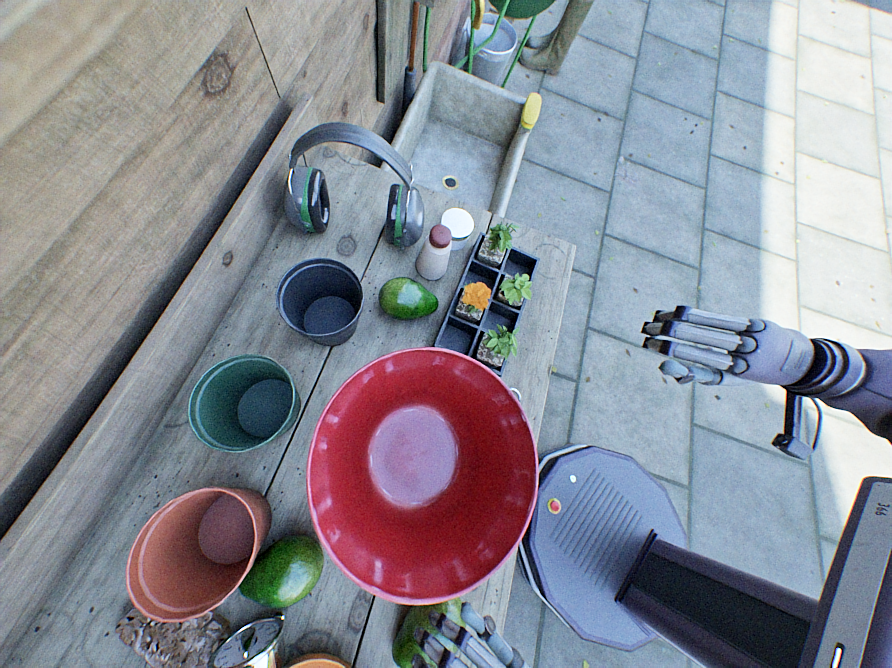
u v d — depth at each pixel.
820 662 0.486
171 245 0.449
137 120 0.357
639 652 1.307
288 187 0.521
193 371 0.520
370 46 0.863
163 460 0.480
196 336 0.499
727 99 2.388
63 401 0.385
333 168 0.669
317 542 0.451
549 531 1.132
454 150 1.383
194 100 0.421
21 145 0.285
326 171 0.664
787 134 2.375
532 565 1.112
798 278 2.011
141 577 0.369
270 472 0.497
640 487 1.229
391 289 0.535
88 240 0.356
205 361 0.526
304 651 0.447
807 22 2.785
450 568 0.401
